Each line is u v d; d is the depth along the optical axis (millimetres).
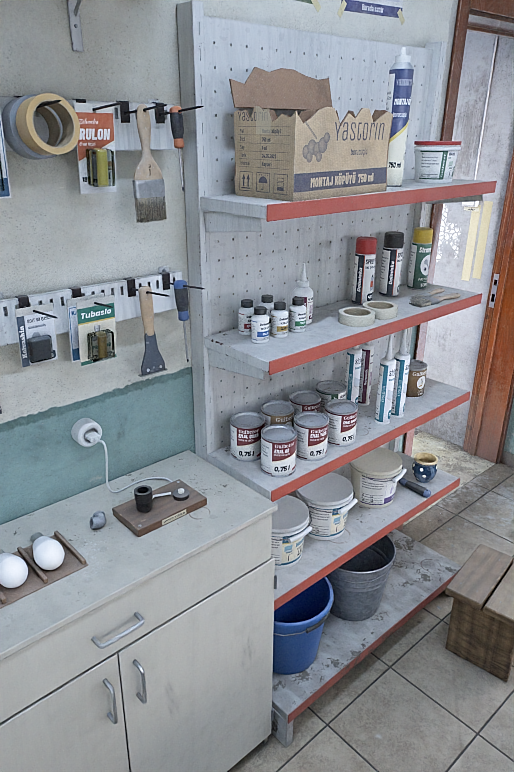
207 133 1464
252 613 1591
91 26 1245
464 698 2031
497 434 3386
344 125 1424
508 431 3375
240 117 1415
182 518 1462
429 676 2108
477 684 2082
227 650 1565
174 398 1689
